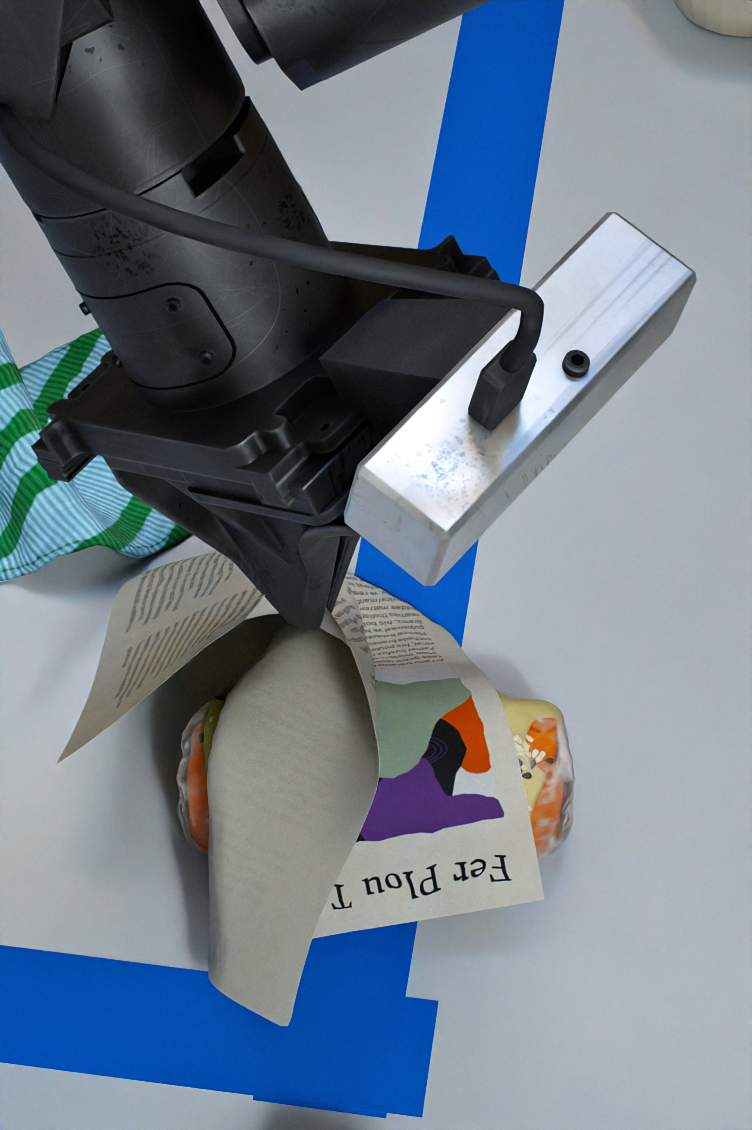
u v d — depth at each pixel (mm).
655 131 1006
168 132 624
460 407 598
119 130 620
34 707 845
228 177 636
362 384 633
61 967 789
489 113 1010
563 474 905
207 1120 760
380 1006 783
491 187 986
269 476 637
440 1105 764
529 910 803
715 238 972
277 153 654
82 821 820
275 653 797
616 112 1012
